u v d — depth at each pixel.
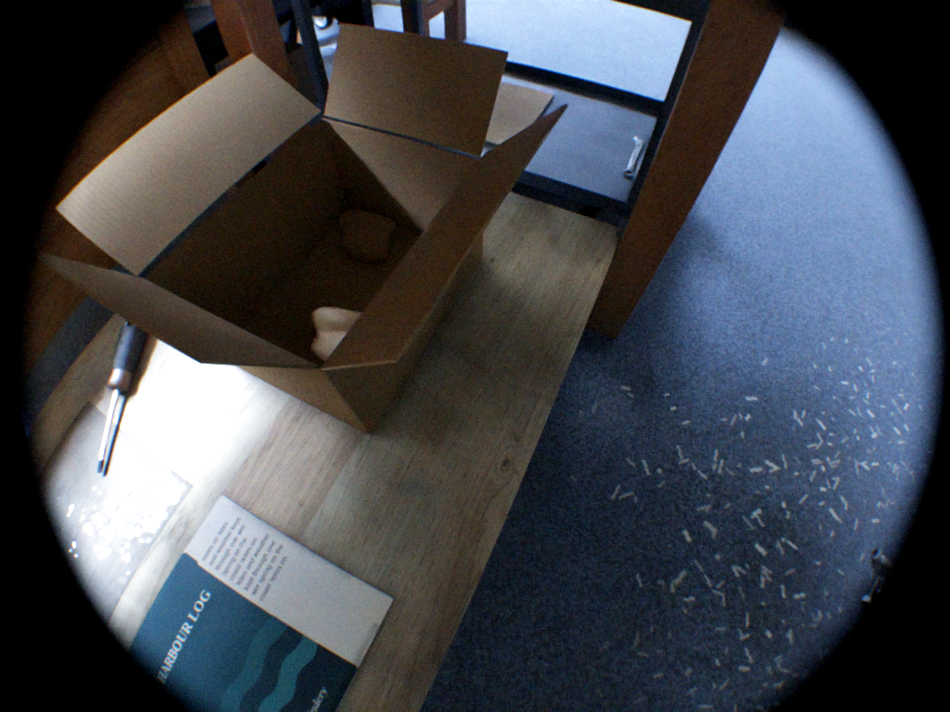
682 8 0.458
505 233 0.625
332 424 0.468
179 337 0.228
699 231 0.947
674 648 0.532
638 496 0.643
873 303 0.857
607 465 0.667
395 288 0.322
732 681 0.504
